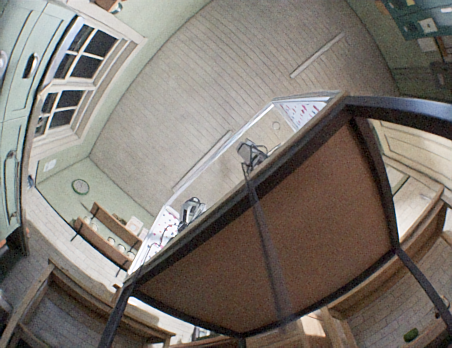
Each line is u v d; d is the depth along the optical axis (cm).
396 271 79.9
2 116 23.5
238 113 214.1
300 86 198.5
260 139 227.1
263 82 198.1
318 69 187.5
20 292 53.8
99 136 220.9
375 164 38.7
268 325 81.6
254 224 50.1
